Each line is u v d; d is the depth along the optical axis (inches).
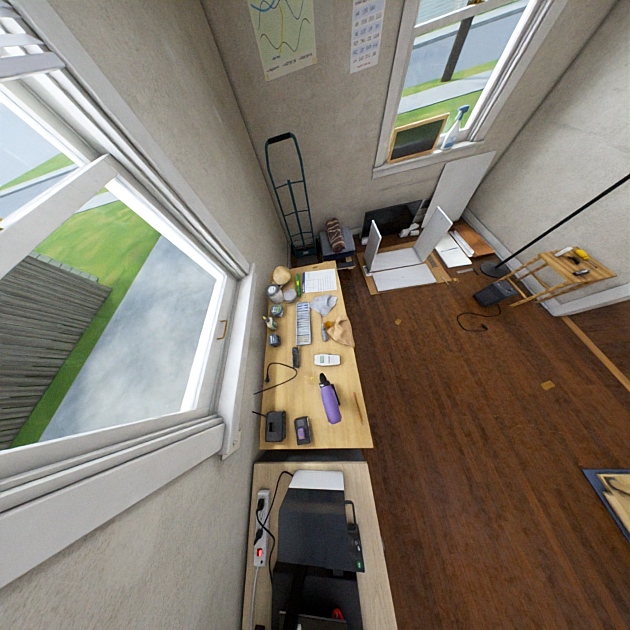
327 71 42.37
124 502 11.81
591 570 32.52
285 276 41.68
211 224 26.11
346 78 43.59
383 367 57.16
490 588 33.80
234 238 34.00
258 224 49.72
